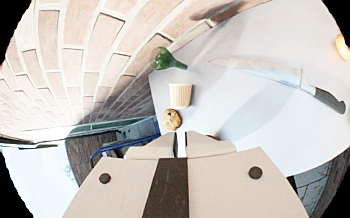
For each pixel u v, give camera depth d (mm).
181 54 313
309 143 102
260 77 181
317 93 83
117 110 866
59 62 160
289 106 142
